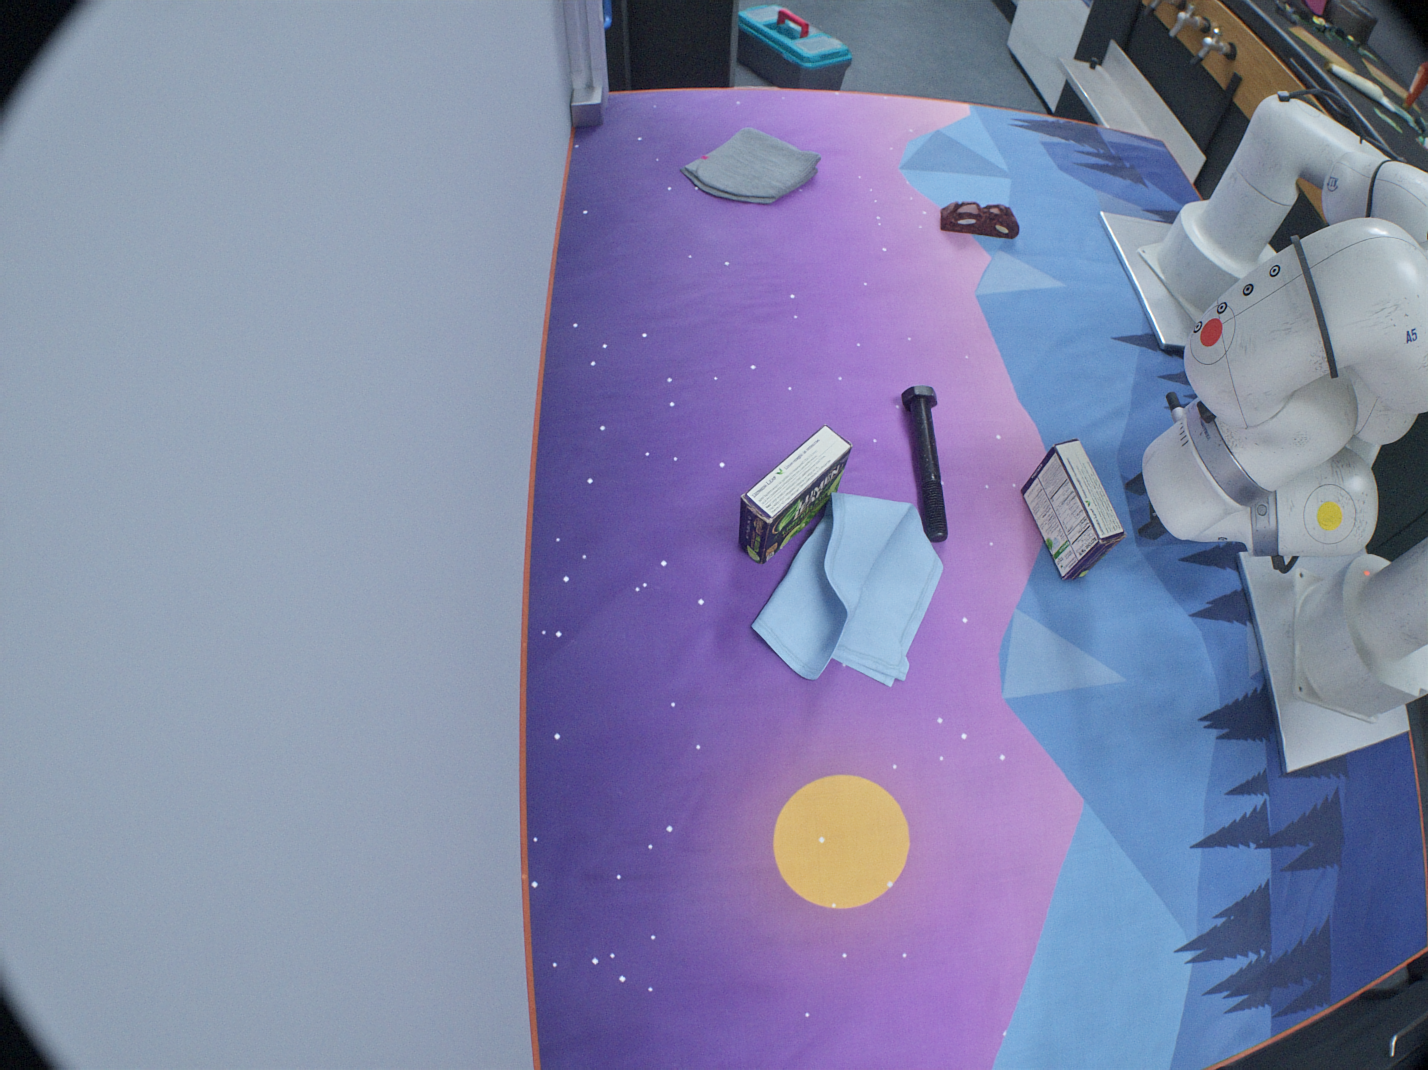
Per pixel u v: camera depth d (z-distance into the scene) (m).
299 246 0.206
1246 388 0.329
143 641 0.132
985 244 0.739
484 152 0.430
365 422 0.273
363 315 0.266
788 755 0.521
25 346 0.090
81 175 0.096
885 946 0.466
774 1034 0.439
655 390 0.640
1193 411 0.408
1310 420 0.331
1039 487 0.581
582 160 0.772
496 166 0.464
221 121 0.146
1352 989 0.425
